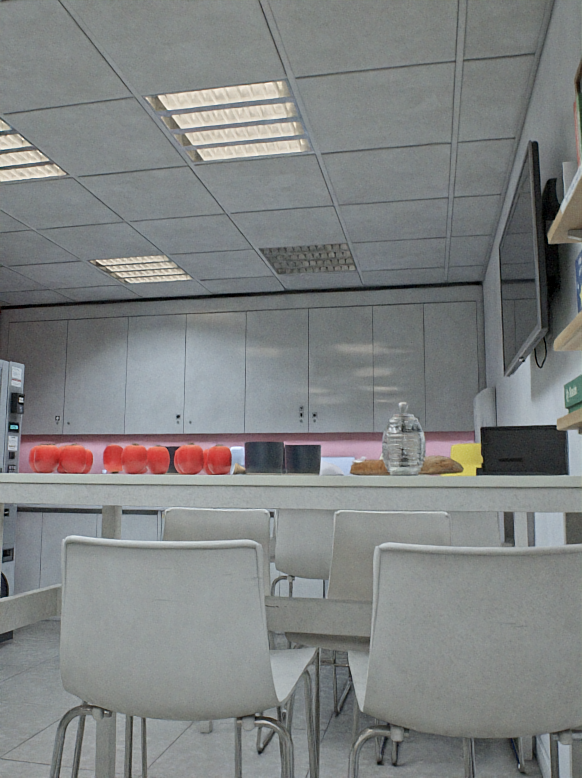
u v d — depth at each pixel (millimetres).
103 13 2074
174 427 5341
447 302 5065
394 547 1054
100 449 5796
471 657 1025
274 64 2345
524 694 1020
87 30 2166
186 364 5387
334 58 2310
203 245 4234
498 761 2584
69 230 3966
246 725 1151
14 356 5709
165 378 5408
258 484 1362
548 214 2027
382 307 5130
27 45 2228
